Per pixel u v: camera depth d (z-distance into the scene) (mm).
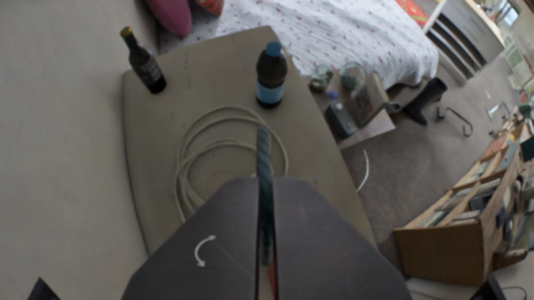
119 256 271
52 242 135
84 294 147
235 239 62
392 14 1228
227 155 434
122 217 332
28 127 133
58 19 173
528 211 398
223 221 69
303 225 67
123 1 522
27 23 89
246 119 452
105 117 367
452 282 609
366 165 1276
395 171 1270
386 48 1082
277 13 1121
